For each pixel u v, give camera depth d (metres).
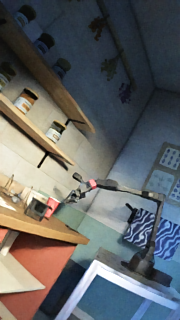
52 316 1.505
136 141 2.325
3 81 0.858
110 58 1.630
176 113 2.273
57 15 1.066
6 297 1.173
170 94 2.423
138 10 1.585
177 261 1.617
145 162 2.170
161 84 2.428
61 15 1.088
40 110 1.268
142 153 2.230
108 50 1.571
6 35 0.833
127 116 2.202
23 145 1.256
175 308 0.714
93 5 1.244
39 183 1.484
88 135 1.764
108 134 2.015
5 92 1.025
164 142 2.165
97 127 1.829
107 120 1.918
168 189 1.931
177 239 1.436
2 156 1.155
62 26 1.133
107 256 1.033
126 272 0.849
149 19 1.626
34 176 1.421
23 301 1.119
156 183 2.006
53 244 1.229
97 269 0.797
